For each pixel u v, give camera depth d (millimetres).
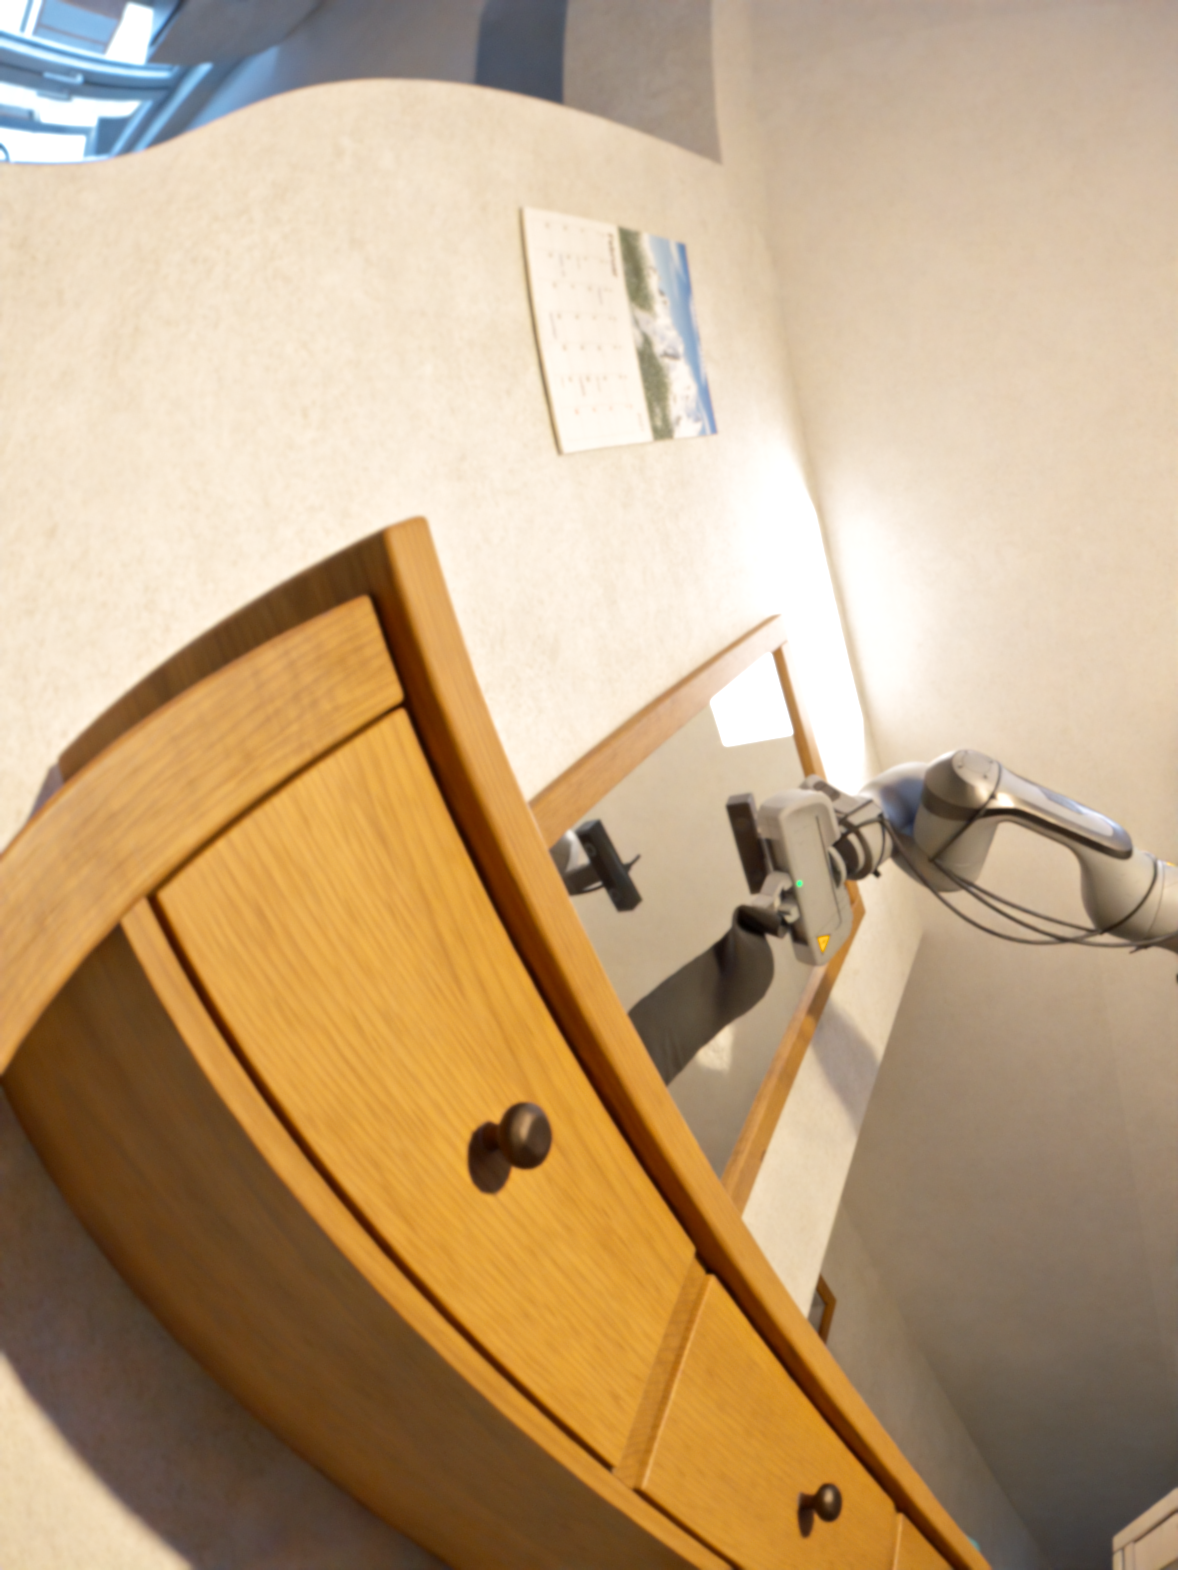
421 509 546
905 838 1007
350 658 212
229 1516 285
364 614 216
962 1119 2482
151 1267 230
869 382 1378
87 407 133
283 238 269
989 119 1100
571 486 763
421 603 231
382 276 412
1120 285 1303
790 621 1381
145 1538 196
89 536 201
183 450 270
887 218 1197
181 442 265
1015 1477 4014
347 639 210
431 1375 248
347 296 381
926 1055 2335
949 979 2189
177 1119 170
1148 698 1784
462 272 513
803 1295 1240
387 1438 297
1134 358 1384
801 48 961
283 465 379
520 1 669
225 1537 273
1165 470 1511
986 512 1542
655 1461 346
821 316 1294
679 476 993
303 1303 226
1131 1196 2705
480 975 284
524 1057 306
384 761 234
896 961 1877
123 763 123
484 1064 282
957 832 970
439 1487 331
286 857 191
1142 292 1312
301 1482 363
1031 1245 2841
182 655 212
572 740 799
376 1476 340
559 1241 313
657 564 955
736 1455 419
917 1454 3011
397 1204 228
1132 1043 2334
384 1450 309
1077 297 1313
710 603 1099
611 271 748
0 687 145
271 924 185
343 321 389
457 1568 452
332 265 346
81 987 138
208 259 189
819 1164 1368
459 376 556
